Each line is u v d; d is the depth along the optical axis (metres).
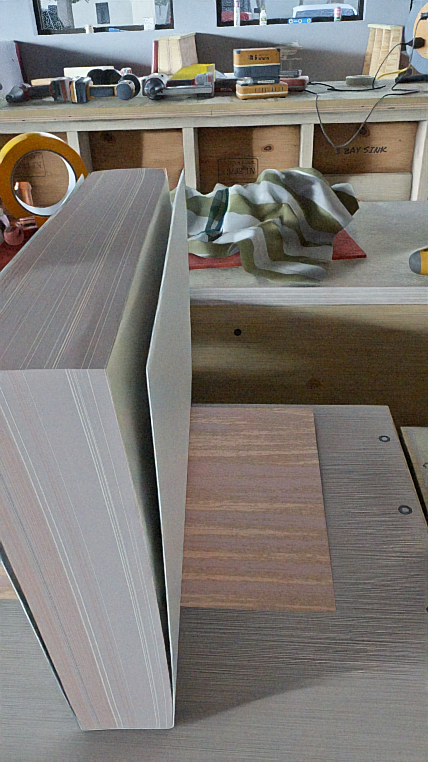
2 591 0.282
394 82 2.317
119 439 0.155
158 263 0.261
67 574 0.181
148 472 0.189
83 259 0.212
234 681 0.238
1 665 0.248
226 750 0.215
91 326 0.165
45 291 0.187
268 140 2.197
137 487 0.169
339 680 0.237
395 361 0.619
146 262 0.227
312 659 0.245
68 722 0.226
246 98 2.031
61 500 0.166
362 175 2.200
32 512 0.168
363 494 0.331
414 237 0.698
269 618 0.263
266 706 0.229
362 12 5.757
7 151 0.714
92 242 0.228
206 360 0.637
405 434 0.378
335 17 5.714
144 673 0.206
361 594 0.273
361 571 0.284
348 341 0.612
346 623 0.260
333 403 0.651
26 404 0.150
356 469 0.350
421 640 0.251
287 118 2.024
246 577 0.283
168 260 0.221
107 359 0.149
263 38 5.818
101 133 2.232
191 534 0.308
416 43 2.142
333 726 0.221
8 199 0.738
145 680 0.208
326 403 0.652
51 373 0.145
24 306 0.178
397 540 0.300
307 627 0.259
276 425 0.386
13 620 0.268
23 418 0.152
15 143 0.716
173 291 0.242
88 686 0.210
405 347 0.610
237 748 0.216
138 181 0.312
